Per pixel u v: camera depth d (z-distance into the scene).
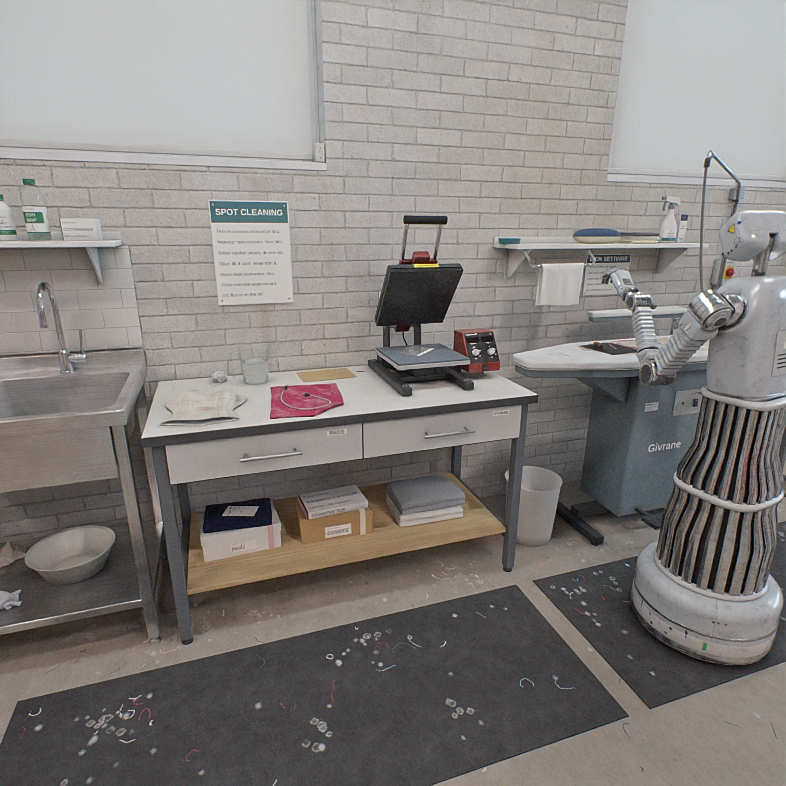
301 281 2.258
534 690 1.704
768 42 2.706
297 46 2.034
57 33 1.794
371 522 2.188
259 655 1.837
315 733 1.556
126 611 2.050
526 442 2.913
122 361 2.093
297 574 2.273
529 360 2.213
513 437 2.063
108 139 1.929
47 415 1.549
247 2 1.941
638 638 1.922
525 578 2.255
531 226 2.531
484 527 2.250
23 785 1.407
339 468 2.586
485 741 1.534
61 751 1.499
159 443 1.617
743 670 1.785
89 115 1.889
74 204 1.915
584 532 2.534
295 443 1.774
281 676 1.752
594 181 2.569
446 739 1.540
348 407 1.872
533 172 2.452
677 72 2.590
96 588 1.875
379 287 2.378
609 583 2.218
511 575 2.274
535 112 2.370
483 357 2.206
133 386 1.826
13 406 1.934
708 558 1.751
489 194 2.415
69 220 1.813
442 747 1.516
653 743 1.536
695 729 1.580
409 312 2.189
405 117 2.196
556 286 2.354
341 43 2.038
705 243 2.903
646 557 1.998
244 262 2.154
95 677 1.750
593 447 2.662
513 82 2.297
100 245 1.807
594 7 2.314
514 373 2.751
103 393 2.021
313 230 2.212
